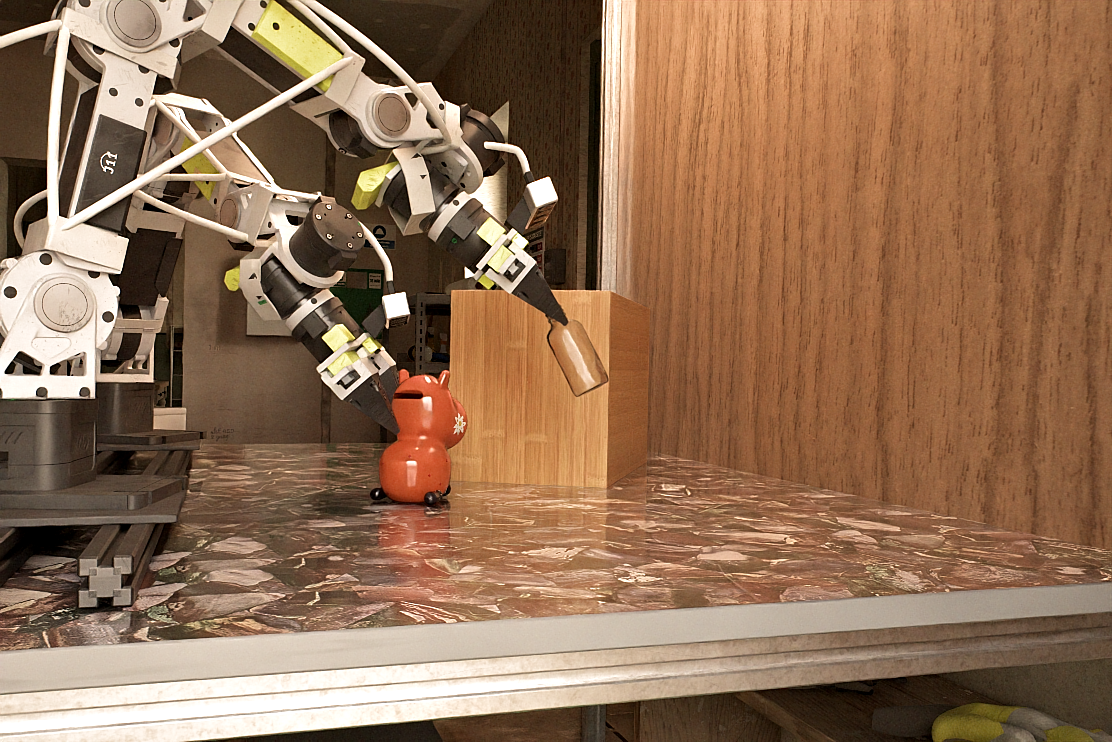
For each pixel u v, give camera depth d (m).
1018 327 0.930
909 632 0.663
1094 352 0.848
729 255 1.471
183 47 0.850
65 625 0.535
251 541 0.794
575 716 2.797
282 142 5.862
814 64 1.264
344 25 0.829
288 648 0.529
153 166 1.182
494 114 4.686
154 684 0.518
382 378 1.100
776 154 1.348
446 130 0.945
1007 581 0.697
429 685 0.571
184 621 0.548
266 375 5.849
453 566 0.712
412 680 0.560
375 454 1.570
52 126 0.729
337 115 0.950
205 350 5.742
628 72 1.858
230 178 1.061
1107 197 0.838
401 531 0.856
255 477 1.230
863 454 1.153
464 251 0.987
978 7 0.987
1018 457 0.927
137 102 0.785
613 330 1.218
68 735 0.506
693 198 1.588
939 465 1.030
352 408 6.007
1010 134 0.944
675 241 1.650
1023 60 0.930
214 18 0.816
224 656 0.519
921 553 0.799
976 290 0.983
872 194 1.145
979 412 0.976
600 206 1.908
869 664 0.654
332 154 5.952
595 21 3.395
